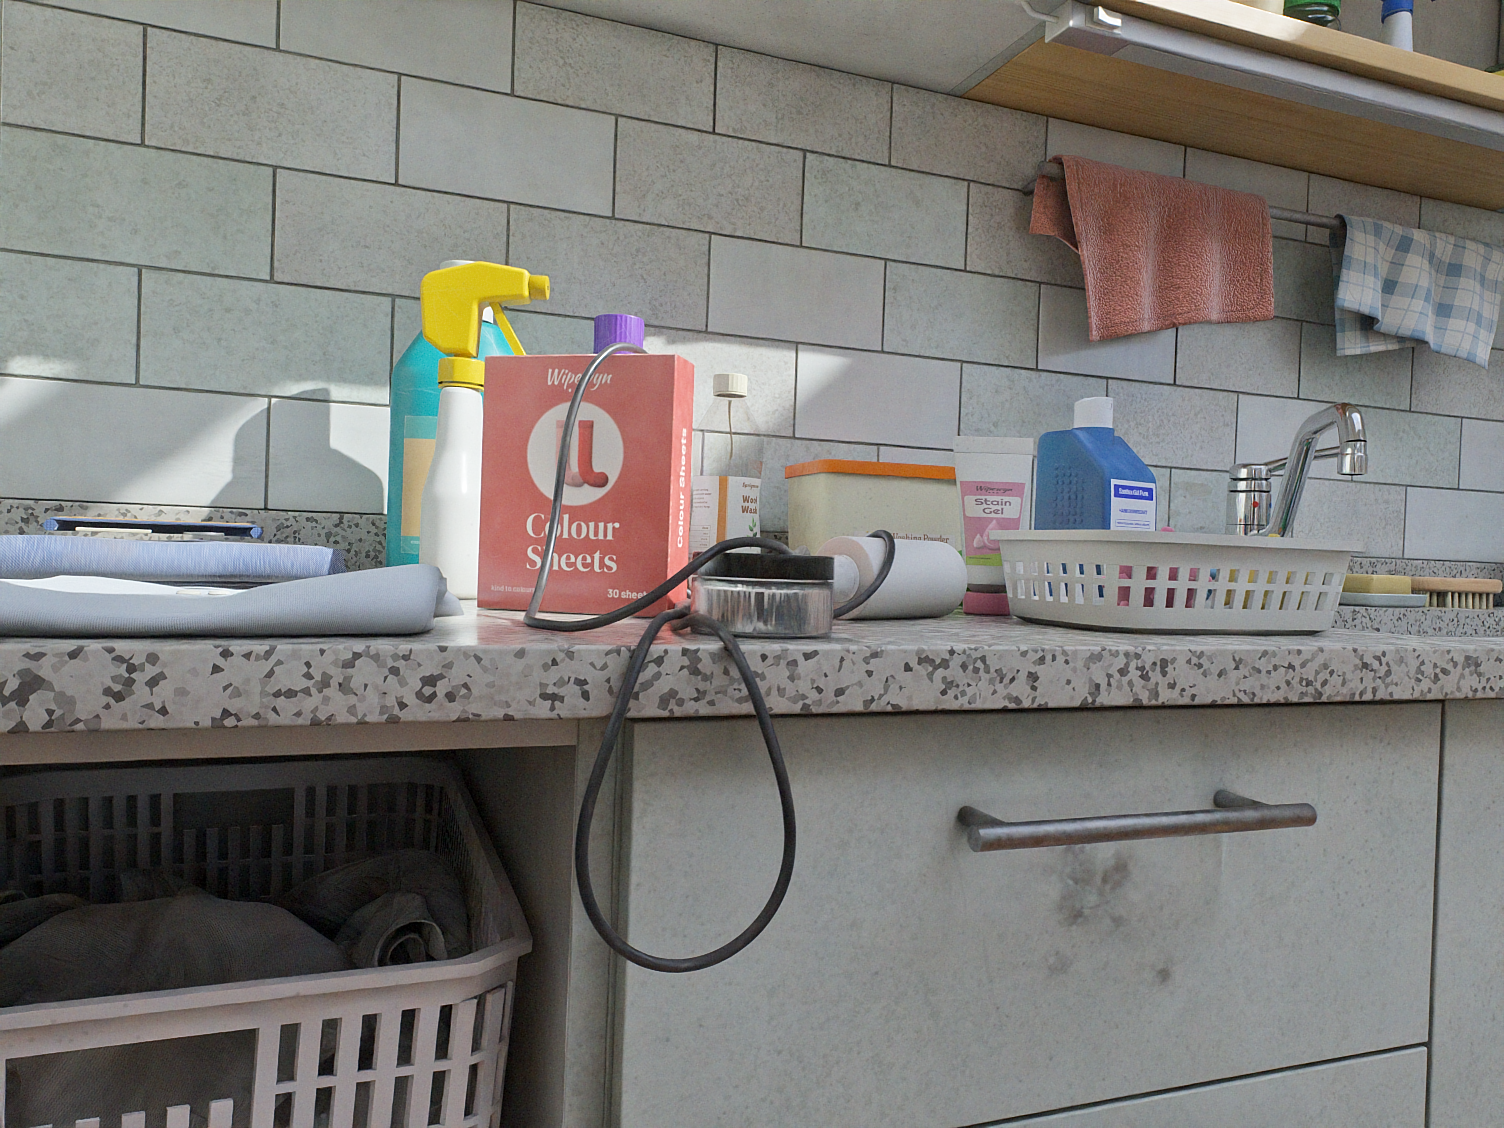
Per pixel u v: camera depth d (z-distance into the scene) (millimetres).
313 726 421
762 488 1080
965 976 511
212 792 896
